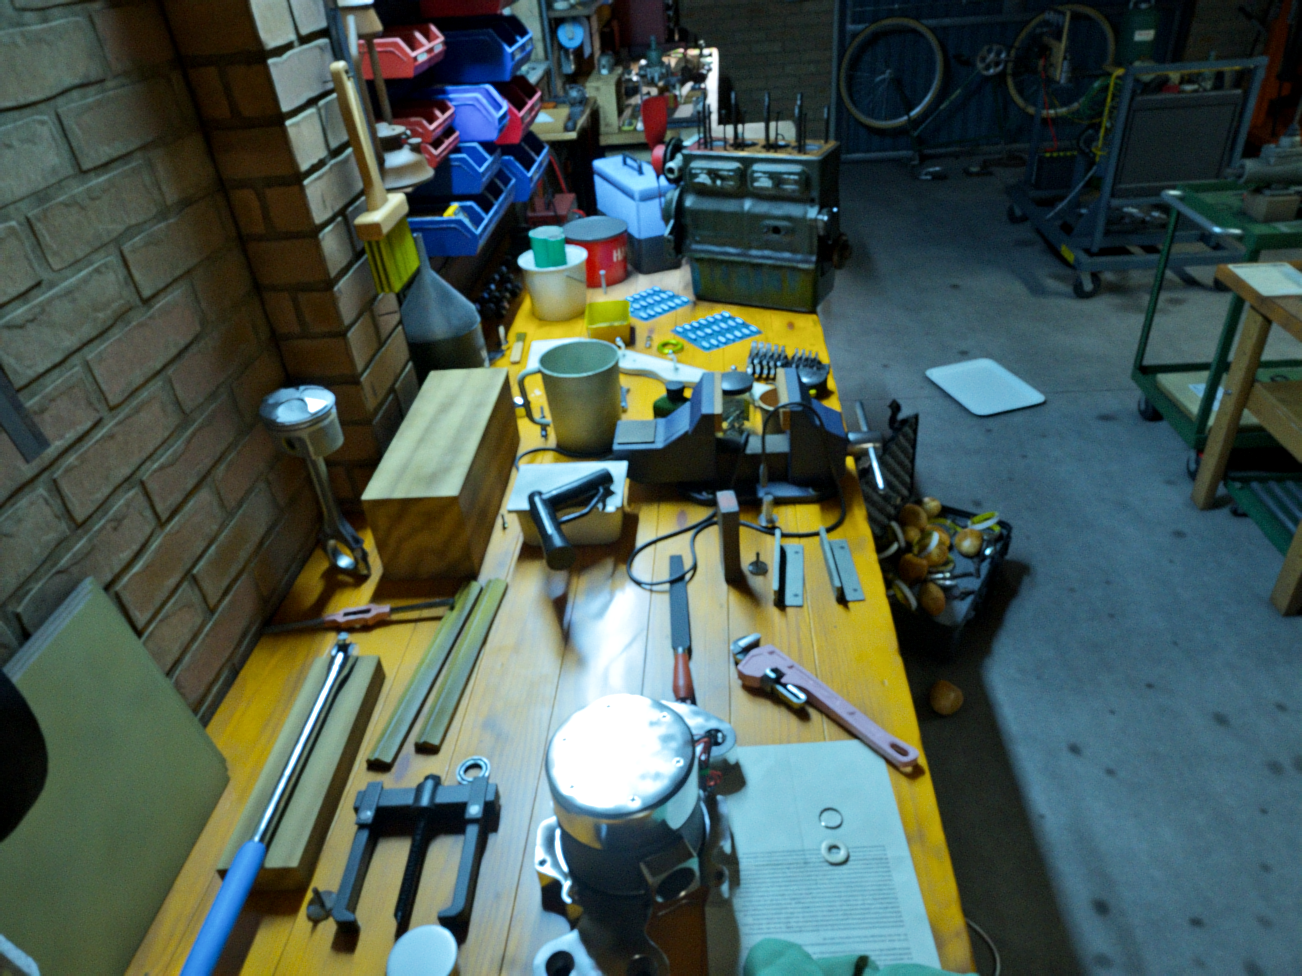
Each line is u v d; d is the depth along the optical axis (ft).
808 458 4.627
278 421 3.827
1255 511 8.368
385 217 4.384
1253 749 6.602
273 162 3.873
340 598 4.291
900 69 19.769
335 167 4.260
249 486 4.082
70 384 2.995
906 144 20.676
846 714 3.393
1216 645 7.484
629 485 4.931
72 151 3.049
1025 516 9.144
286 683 3.837
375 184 4.387
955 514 8.537
